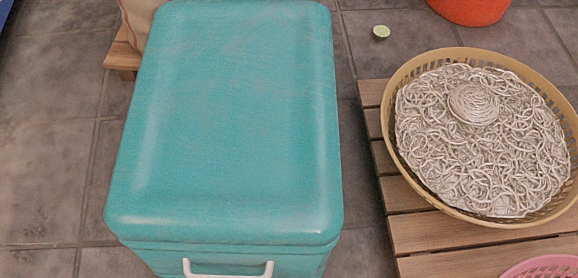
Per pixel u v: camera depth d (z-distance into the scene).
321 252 0.566
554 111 1.003
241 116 0.610
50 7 1.200
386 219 0.806
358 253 0.819
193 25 0.709
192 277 0.597
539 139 0.781
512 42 1.130
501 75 0.880
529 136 0.790
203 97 0.628
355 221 0.854
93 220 0.852
